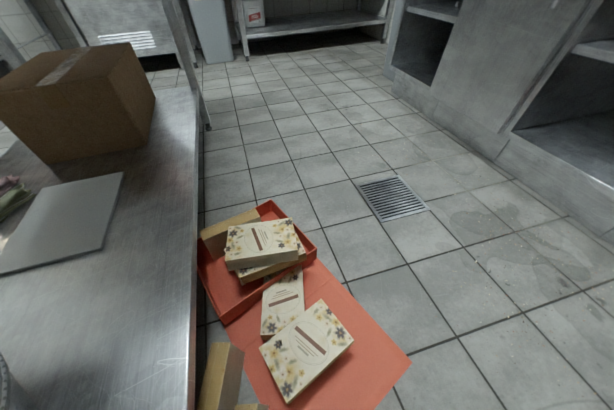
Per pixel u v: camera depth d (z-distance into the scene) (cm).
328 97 152.8
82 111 66.5
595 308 59.8
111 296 43.4
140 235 52.8
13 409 25.5
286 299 60.4
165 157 73.4
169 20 93.3
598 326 57.0
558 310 59.8
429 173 97.8
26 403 28.8
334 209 86.3
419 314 60.5
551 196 83.6
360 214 84.2
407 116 131.4
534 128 86.7
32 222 55.7
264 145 117.3
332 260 72.1
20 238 52.5
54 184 66.5
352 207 86.6
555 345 54.7
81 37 172.3
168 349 37.1
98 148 74.6
